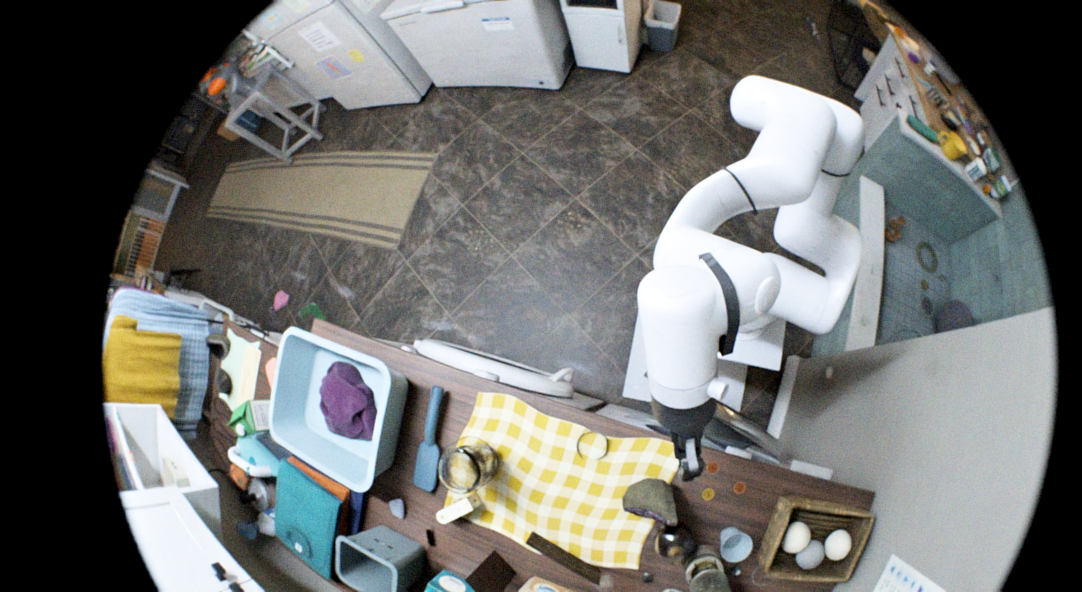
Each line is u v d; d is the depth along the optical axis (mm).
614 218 1861
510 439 852
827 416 1169
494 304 1920
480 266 1940
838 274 544
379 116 2117
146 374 672
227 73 969
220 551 436
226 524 856
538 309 1889
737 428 1029
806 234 531
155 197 2242
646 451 813
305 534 808
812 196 507
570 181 1900
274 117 1902
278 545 956
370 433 861
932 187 1043
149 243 2949
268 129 2363
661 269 380
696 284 351
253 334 1100
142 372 647
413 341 1972
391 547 788
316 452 823
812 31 1727
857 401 986
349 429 854
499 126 1975
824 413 1200
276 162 2271
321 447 858
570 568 749
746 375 1748
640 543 805
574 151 1906
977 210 908
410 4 1181
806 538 691
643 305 365
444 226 1981
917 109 913
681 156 1830
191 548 375
